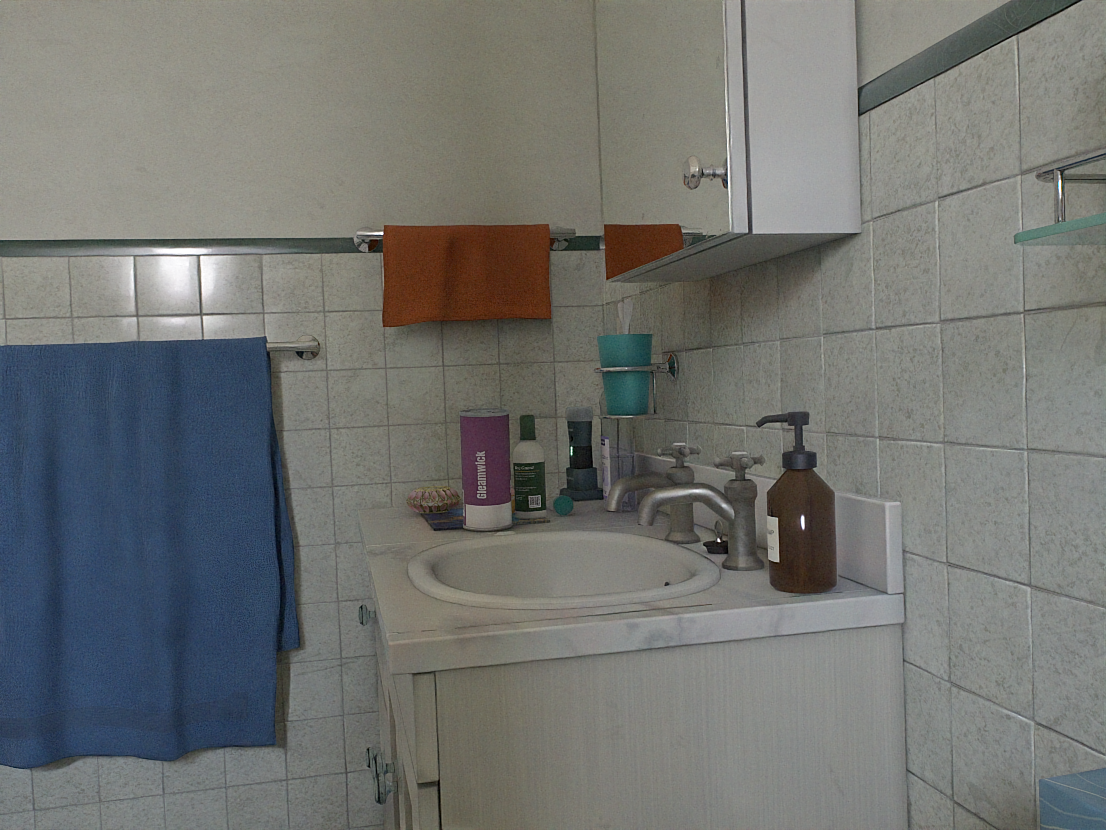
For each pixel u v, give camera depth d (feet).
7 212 5.741
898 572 3.170
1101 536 2.359
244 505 5.755
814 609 3.109
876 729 3.189
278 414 6.080
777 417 3.317
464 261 6.062
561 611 3.119
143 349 5.634
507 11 6.344
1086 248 2.362
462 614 3.132
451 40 6.271
